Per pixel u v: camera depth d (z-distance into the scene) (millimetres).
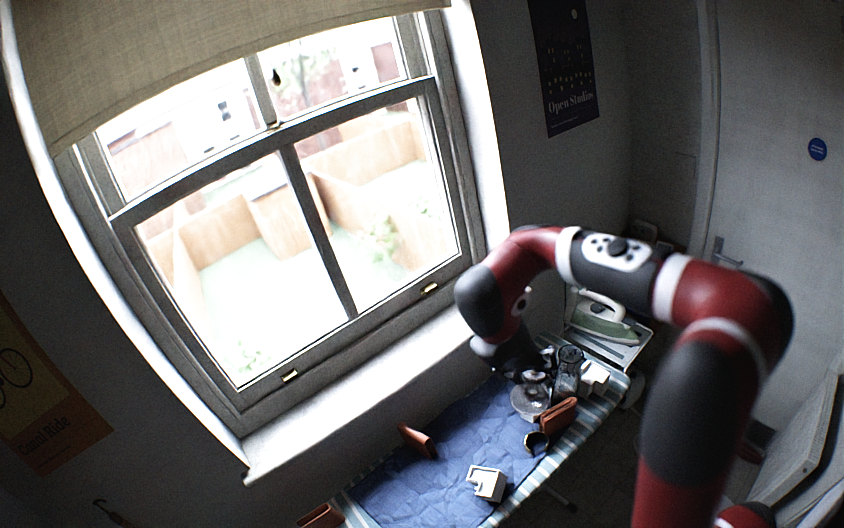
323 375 955
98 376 498
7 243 335
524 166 973
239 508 790
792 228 849
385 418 991
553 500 1465
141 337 587
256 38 532
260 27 528
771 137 799
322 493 954
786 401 1031
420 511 806
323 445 890
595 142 1149
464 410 1046
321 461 906
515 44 813
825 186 678
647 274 406
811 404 790
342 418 870
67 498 467
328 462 922
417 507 817
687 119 1052
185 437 646
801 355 930
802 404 950
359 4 610
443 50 831
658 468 248
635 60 1101
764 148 840
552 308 1317
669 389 248
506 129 890
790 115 701
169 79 468
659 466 247
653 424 261
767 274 1002
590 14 938
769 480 818
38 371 408
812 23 472
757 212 960
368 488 887
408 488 869
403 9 659
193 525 713
